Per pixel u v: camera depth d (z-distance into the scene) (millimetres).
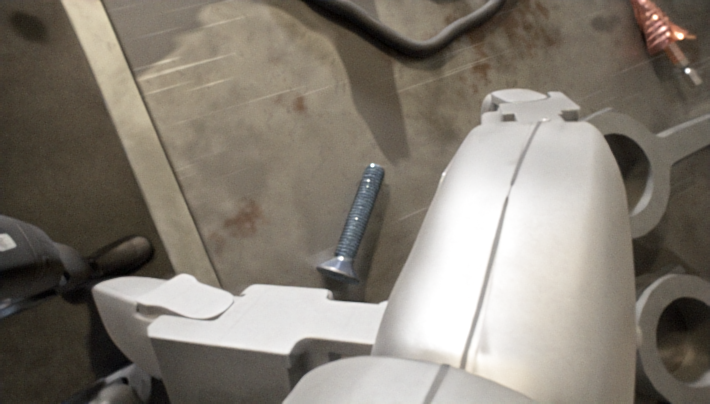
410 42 260
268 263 231
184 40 233
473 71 280
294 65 248
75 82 1019
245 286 227
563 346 60
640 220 275
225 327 95
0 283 426
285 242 235
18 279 452
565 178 80
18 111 982
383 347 68
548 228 71
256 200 233
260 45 244
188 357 94
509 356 59
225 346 89
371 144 255
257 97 240
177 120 227
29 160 976
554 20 302
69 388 947
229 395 95
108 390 596
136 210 1023
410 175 260
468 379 50
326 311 96
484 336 62
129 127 267
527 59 292
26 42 1003
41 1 1021
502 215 76
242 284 226
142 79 225
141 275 1010
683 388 268
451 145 269
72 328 961
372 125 257
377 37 259
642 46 322
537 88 292
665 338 297
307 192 241
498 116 149
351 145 252
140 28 227
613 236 72
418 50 261
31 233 505
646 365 263
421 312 69
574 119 131
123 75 269
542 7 301
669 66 327
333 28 257
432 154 265
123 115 267
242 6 243
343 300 240
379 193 253
